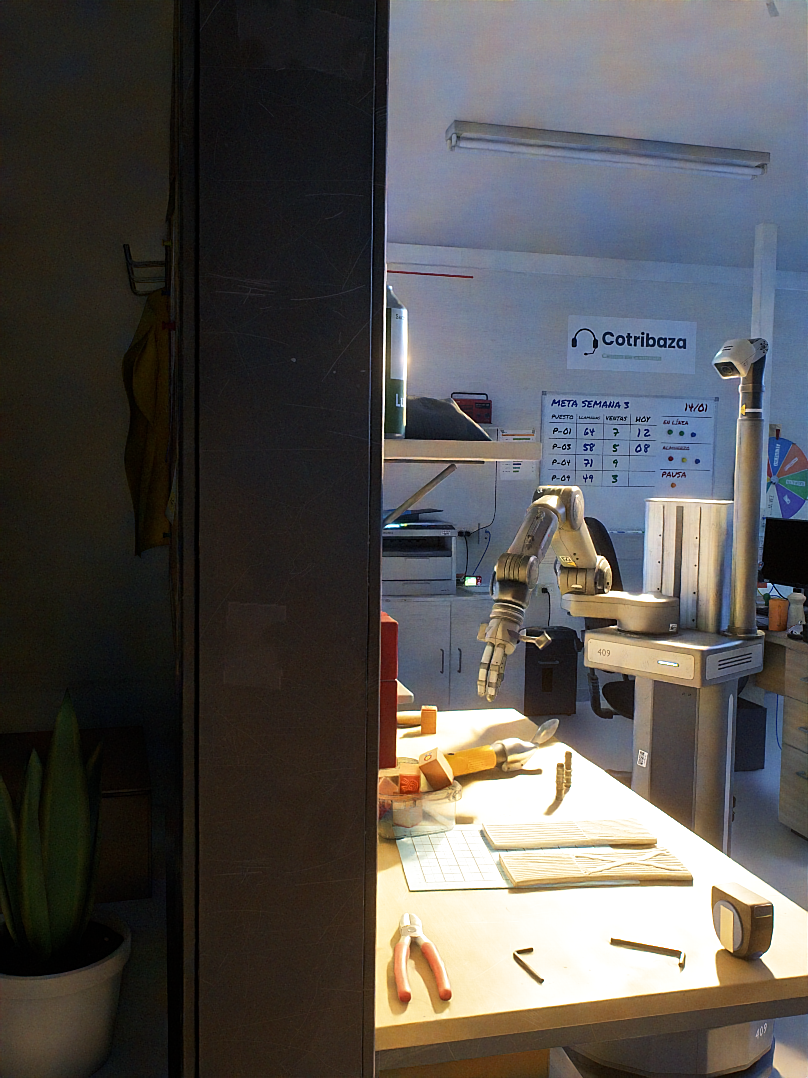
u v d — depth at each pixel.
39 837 0.838
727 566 2.137
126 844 1.206
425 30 2.713
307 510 0.720
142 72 1.938
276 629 0.721
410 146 3.690
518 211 4.592
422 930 1.145
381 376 0.732
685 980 1.042
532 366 5.538
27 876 0.846
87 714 2.004
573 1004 0.993
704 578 2.142
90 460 1.969
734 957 1.093
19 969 0.846
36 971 0.845
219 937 0.729
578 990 1.018
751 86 3.070
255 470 0.709
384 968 1.057
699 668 1.930
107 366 1.963
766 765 4.549
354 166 0.710
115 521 1.989
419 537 5.167
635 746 2.283
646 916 1.190
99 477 1.975
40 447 1.945
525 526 1.883
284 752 0.730
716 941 1.130
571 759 1.667
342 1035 0.757
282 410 0.711
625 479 5.710
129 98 1.936
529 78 3.034
